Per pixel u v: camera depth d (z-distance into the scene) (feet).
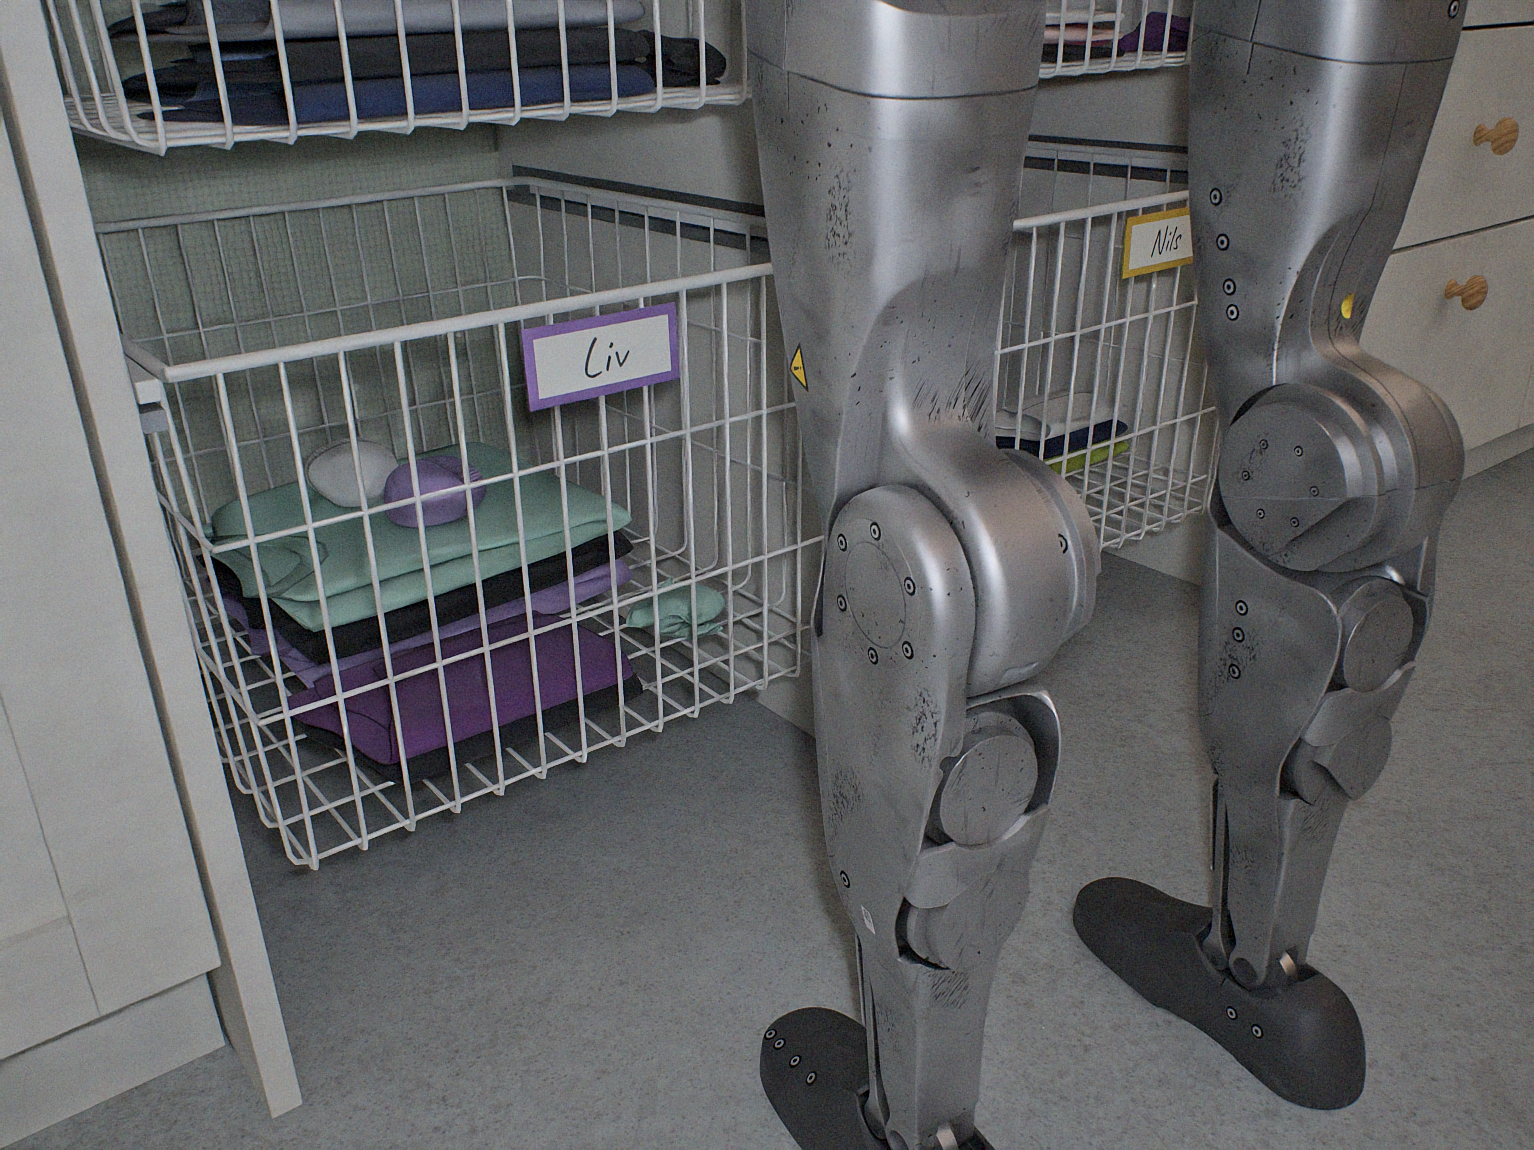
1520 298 4.579
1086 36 3.125
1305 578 2.035
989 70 1.435
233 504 3.429
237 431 3.864
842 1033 2.403
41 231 1.747
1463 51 3.834
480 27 2.129
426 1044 2.534
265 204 3.715
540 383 2.247
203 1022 2.500
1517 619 4.070
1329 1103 2.312
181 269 3.631
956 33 1.396
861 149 1.444
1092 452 4.120
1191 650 3.943
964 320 1.612
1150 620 4.137
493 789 2.557
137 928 2.133
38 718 1.934
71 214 1.730
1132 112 4.065
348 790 3.368
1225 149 1.930
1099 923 2.710
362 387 4.058
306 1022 2.599
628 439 3.912
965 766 1.674
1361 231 1.900
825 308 1.589
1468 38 3.829
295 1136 2.336
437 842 3.147
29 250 1.741
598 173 3.634
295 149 3.719
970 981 1.904
